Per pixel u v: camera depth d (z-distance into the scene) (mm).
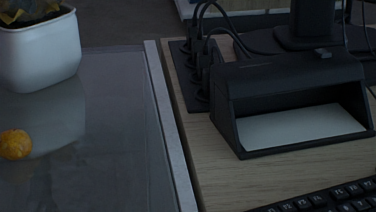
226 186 944
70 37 1168
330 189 900
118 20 3965
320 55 1052
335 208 872
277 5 3744
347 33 1304
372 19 3938
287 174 966
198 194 964
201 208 945
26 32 1113
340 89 1102
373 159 995
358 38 1285
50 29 1137
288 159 996
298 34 1258
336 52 1070
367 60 1207
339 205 866
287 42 1245
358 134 1028
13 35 1108
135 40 3742
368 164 984
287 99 1084
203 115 1099
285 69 1025
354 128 1040
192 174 1011
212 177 961
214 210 901
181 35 3790
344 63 1039
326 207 873
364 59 1206
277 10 3754
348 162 989
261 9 3743
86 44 3706
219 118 1040
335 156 1001
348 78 1035
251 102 1068
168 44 1305
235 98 994
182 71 1210
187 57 1245
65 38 1161
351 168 977
